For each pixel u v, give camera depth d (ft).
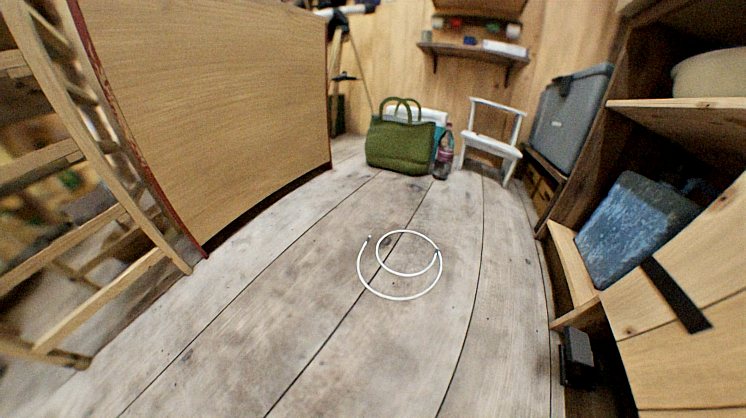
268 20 0.888
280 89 1.552
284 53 1.302
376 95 4.313
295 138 2.131
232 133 1.285
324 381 0.728
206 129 1.002
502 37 1.848
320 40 1.574
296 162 2.324
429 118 3.055
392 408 0.604
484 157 3.838
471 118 3.020
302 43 1.400
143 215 0.633
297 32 1.243
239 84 1.085
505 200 2.526
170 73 0.486
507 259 1.541
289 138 2.039
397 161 2.890
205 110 0.910
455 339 0.969
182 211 0.999
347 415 0.557
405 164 2.842
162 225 1.480
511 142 2.839
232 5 0.536
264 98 1.433
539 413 0.367
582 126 0.942
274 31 1.024
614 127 0.574
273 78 1.388
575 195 1.158
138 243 1.062
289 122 1.921
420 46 2.433
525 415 0.394
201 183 1.141
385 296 1.282
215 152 1.186
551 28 1.156
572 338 0.445
